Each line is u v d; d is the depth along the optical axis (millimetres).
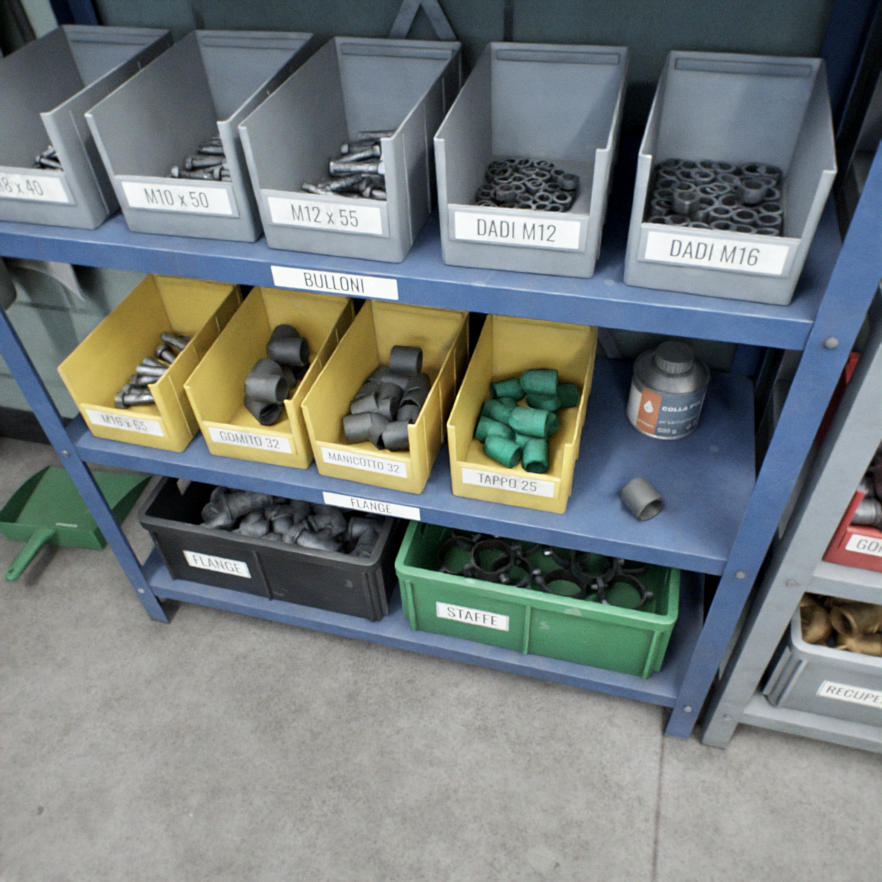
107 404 1118
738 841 1117
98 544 1531
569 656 1181
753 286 674
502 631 1181
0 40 1082
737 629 1221
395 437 1020
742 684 1071
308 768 1219
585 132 861
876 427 719
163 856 1138
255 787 1202
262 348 1174
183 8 983
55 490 1661
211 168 878
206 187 757
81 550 1546
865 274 620
